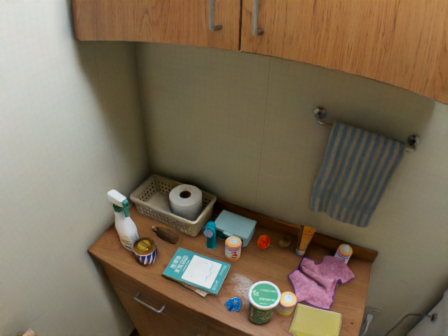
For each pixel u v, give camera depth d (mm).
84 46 689
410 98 594
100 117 840
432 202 699
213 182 1054
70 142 758
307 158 827
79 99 741
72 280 893
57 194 760
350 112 692
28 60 547
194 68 828
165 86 912
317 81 690
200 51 787
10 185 600
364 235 876
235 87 805
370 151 639
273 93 764
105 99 835
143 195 1103
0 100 513
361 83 638
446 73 327
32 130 625
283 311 742
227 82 807
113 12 528
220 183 1041
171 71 869
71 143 762
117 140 944
